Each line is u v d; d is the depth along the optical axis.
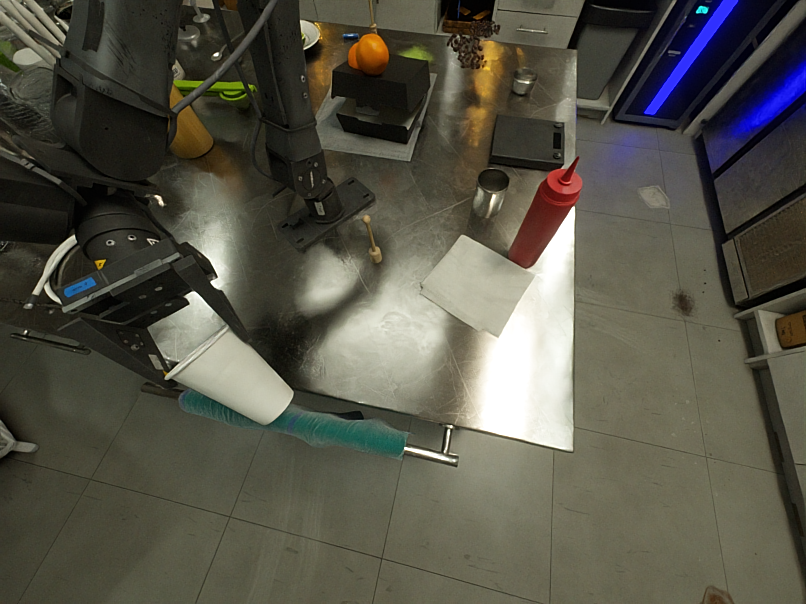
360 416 0.706
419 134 0.659
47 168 0.240
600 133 1.937
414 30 1.726
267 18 0.280
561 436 0.411
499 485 1.147
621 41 1.613
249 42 0.281
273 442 1.213
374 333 0.473
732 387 1.290
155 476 1.167
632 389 1.289
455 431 1.225
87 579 1.044
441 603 1.011
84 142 0.249
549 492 1.137
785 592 1.020
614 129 1.951
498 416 0.422
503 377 0.444
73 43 0.233
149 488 1.151
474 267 0.516
